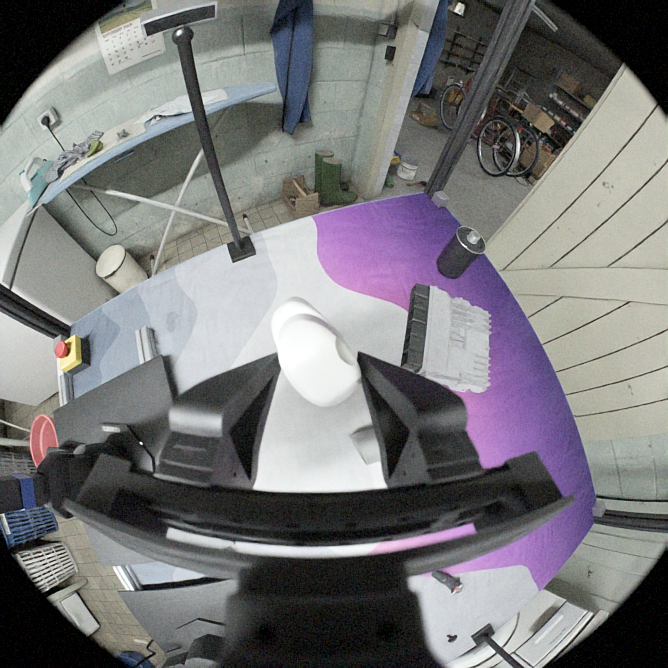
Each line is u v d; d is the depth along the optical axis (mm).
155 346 438
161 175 933
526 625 248
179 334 454
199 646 157
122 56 302
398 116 1044
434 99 3046
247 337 468
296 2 374
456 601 296
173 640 168
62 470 180
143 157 784
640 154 189
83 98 339
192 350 446
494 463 422
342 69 832
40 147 341
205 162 1025
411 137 2153
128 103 507
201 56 506
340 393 122
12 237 341
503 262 826
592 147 312
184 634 182
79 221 791
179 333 454
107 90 390
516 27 149
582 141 330
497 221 1773
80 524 651
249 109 873
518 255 748
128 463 52
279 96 873
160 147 797
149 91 522
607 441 576
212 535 61
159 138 753
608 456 568
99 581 517
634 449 439
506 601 283
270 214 1494
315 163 1326
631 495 414
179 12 75
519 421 460
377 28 621
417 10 428
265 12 422
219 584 261
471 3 1194
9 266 328
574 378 641
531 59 1799
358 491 59
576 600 236
